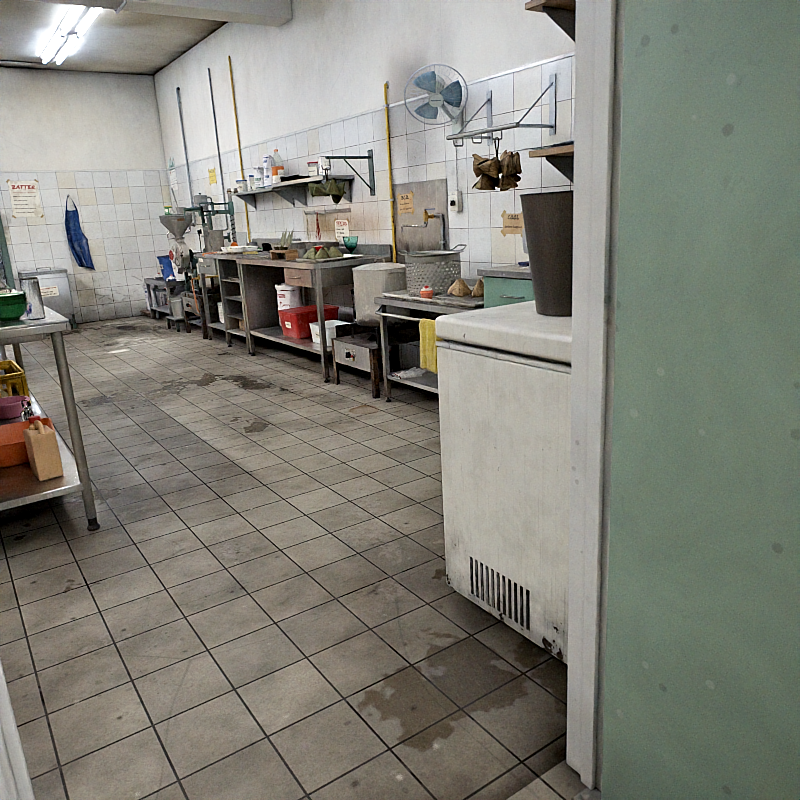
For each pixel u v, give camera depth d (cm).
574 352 117.1
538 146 351.4
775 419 86.5
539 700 159.2
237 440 359.8
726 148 84.6
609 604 115.8
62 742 154.8
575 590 128.5
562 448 150.7
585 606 125.4
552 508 157.2
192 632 193.5
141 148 844.9
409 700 161.7
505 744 146.8
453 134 363.3
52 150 791.6
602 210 105.1
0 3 542.9
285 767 144.1
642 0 89.5
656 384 99.6
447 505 192.7
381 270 421.8
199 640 189.6
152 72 819.8
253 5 513.5
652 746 114.4
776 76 78.4
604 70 99.9
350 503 273.5
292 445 346.9
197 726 157.3
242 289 572.2
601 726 129.9
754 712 97.5
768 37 78.2
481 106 371.2
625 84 93.9
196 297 669.6
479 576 186.7
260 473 311.3
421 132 428.0
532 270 172.0
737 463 91.9
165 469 323.4
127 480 312.2
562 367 146.0
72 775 145.3
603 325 109.4
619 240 99.7
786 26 76.5
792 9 75.7
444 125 408.7
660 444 101.1
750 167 82.7
